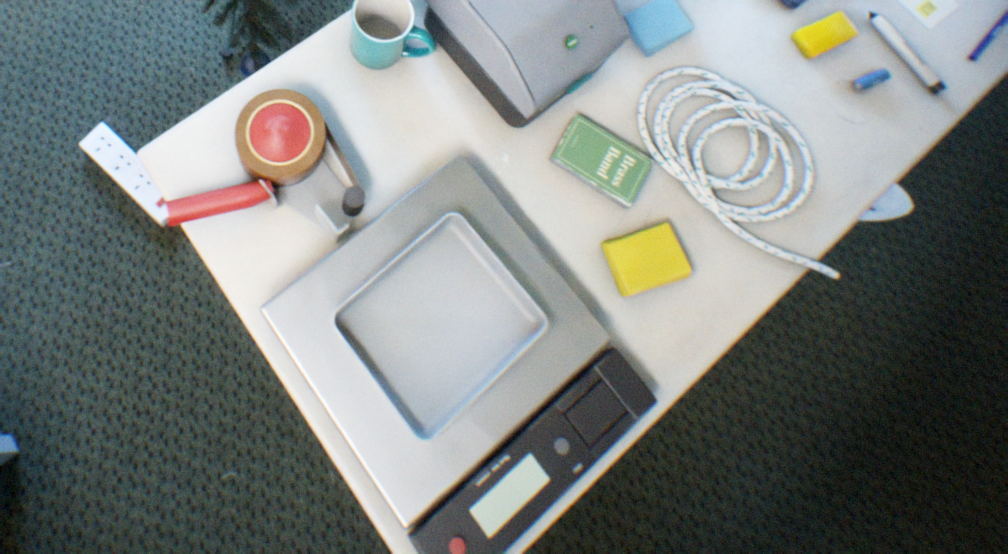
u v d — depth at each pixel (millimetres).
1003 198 1832
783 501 1550
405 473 857
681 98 1098
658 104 1102
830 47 1128
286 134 1001
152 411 1572
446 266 947
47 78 1861
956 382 1657
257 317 961
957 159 1868
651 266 984
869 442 1601
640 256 989
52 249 1696
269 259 991
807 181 1055
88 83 1860
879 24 1154
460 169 1003
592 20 1012
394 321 918
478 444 872
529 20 986
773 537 1523
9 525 1481
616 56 1130
